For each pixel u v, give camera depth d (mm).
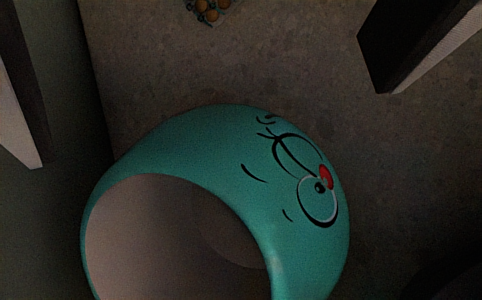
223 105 262
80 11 335
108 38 333
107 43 335
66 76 340
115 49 334
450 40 67
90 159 363
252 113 254
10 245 311
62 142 340
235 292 321
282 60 289
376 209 299
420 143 273
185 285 323
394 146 280
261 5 282
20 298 320
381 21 74
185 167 223
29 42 313
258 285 319
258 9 283
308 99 291
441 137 268
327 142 296
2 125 61
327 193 246
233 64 302
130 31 324
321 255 242
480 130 258
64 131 341
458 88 255
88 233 269
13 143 66
